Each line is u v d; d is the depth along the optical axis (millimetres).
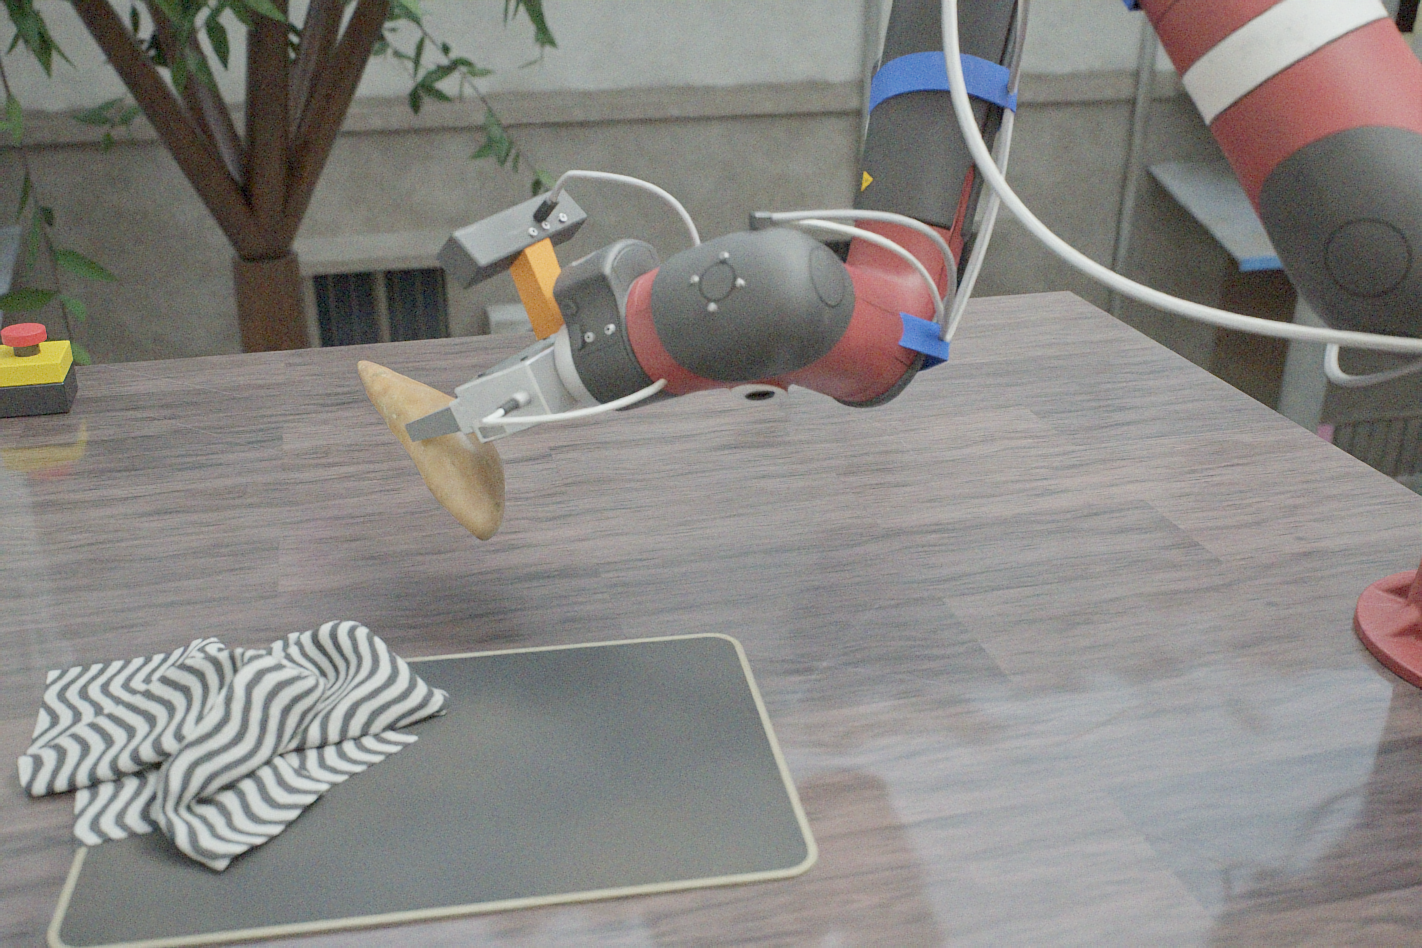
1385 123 736
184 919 734
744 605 1047
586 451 1311
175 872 767
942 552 1127
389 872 768
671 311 857
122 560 1106
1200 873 776
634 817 813
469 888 757
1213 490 1239
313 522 1170
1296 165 757
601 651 980
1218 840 802
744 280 831
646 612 1036
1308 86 745
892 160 949
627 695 929
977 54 939
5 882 763
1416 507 1210
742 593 1063
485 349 1574
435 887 757
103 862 774
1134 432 1361
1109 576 1092
